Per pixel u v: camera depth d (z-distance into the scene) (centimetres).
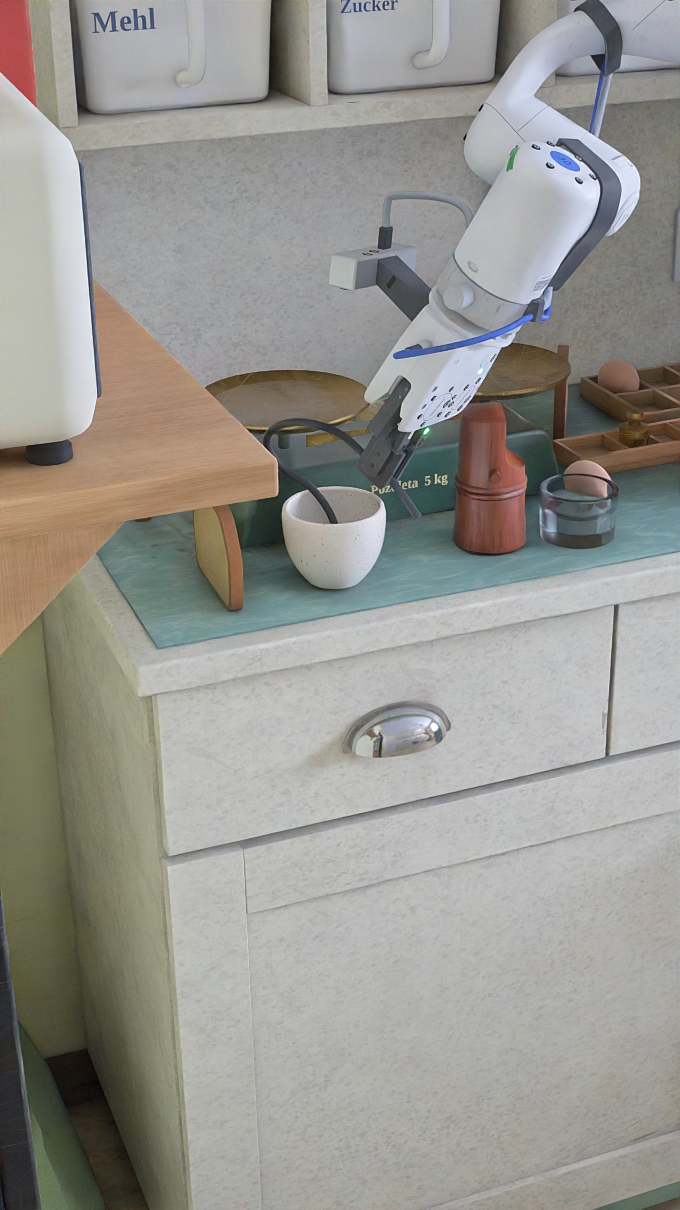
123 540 158.5
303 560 145.7
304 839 151.7
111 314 101.7
